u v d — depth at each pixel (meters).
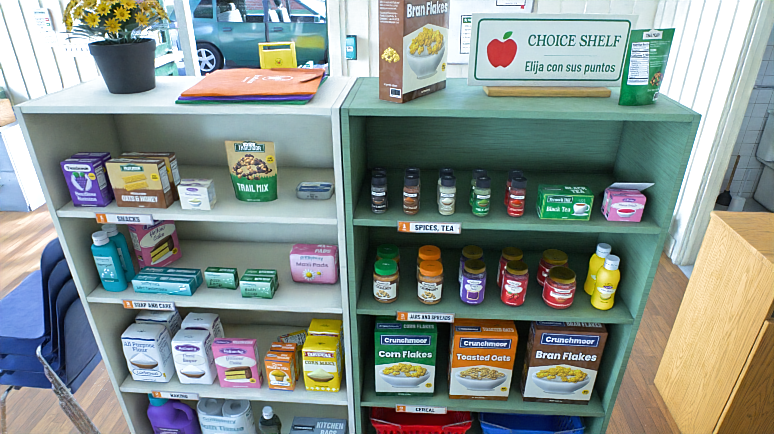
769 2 2.440
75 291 1.577
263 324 1.972
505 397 1.610
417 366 1.571
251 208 1.357
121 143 1.644
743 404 1.721
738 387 1.687
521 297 1.421
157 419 1.773
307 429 1.808
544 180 1.528
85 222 1.478
